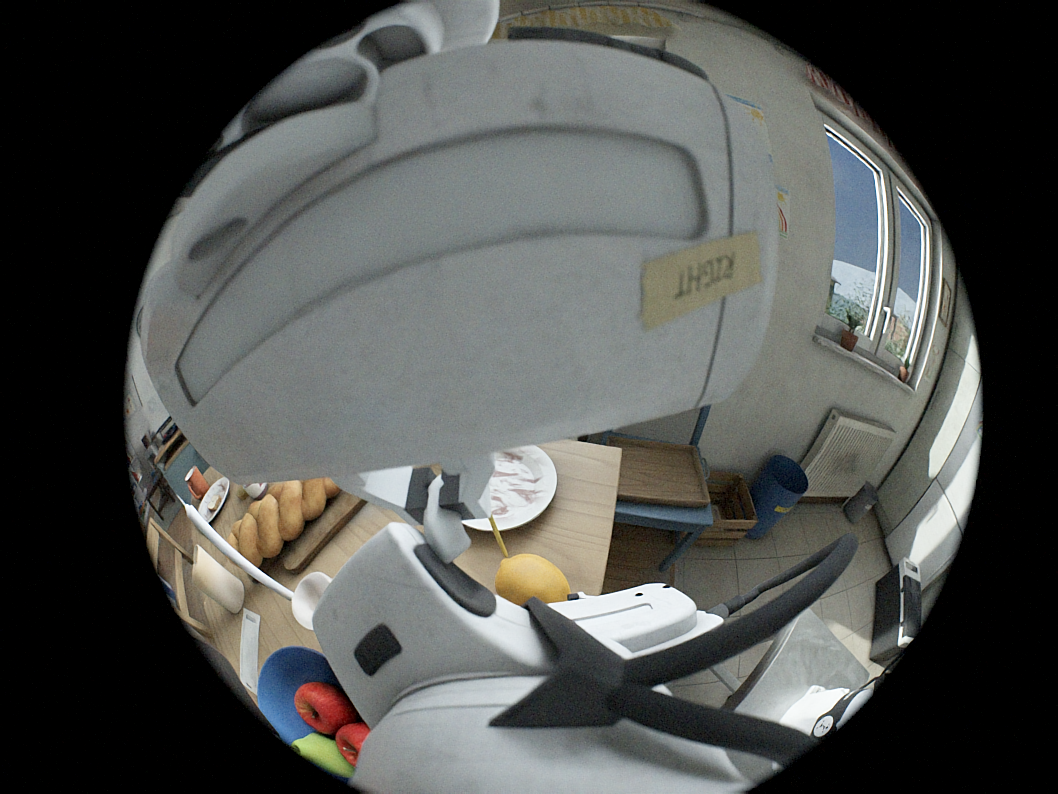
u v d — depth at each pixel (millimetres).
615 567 899
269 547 161
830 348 537
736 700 109
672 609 92
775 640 185
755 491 875
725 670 346
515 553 301
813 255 426
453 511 76
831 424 639
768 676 113
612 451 474
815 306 520
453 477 81
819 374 633
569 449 481
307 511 247
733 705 102
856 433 566
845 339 503
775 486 743
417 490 77
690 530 648
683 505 658
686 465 803
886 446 468
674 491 711
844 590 379
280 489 223
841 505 829
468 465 60
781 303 586
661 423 1016
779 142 228
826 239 358
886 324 332
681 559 888
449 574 59
